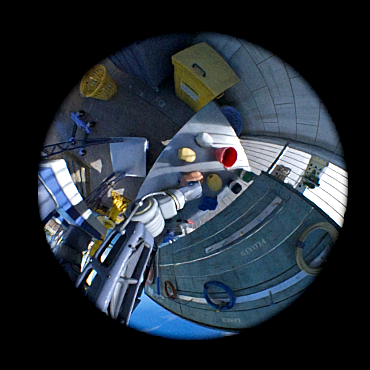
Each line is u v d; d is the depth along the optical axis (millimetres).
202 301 176
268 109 325
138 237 73
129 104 498
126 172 889
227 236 439
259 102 337
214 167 429
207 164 408
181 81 327
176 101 665
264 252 213
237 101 518
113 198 1193
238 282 187
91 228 144
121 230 67
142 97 503
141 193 407
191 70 185
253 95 315
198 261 453
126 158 787
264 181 415
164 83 454
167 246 835
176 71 219
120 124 613
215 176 391
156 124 797
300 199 174
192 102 602
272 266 135
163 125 832
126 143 685
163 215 158
